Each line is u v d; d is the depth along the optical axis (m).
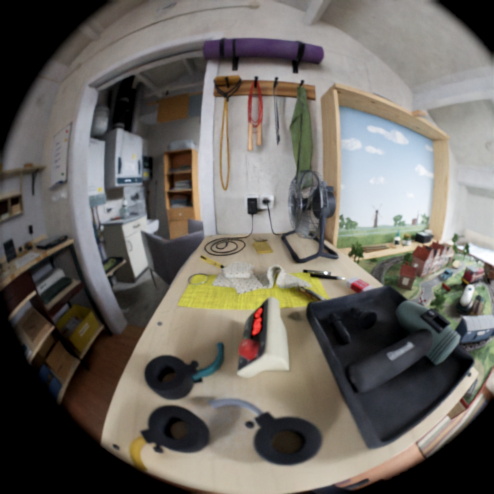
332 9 0.389
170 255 1.221
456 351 0.100
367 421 0.069
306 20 0.500
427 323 0.150
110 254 1.546
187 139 2.348
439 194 0.882
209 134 0.678
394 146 0.812
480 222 0.907
